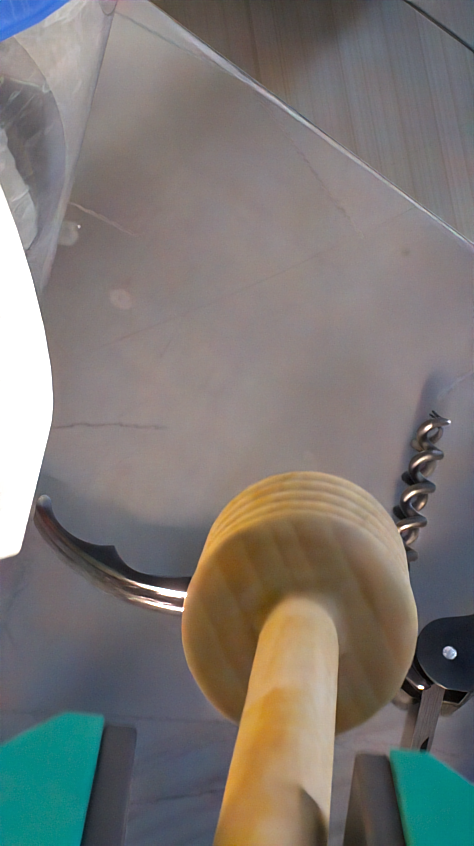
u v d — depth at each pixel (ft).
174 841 1.574
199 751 1.607
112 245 1.784
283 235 1.818
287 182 1.842
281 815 0.354
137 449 1.707
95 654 1.626
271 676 0.460
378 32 4.962
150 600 1.653
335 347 1.780
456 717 1.656
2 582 1.637
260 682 0.462
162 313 1.764
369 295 1.808
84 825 0.325
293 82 4.858
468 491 1.744
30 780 0.334
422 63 4.946
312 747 0.405
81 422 1.708
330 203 1.841
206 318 1.770
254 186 1.834
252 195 1.830
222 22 4.895
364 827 0.340
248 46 4.879
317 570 0.544
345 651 0.546
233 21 4.902
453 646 1.639
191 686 1.628
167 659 1.634
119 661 1.627
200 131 1.849
